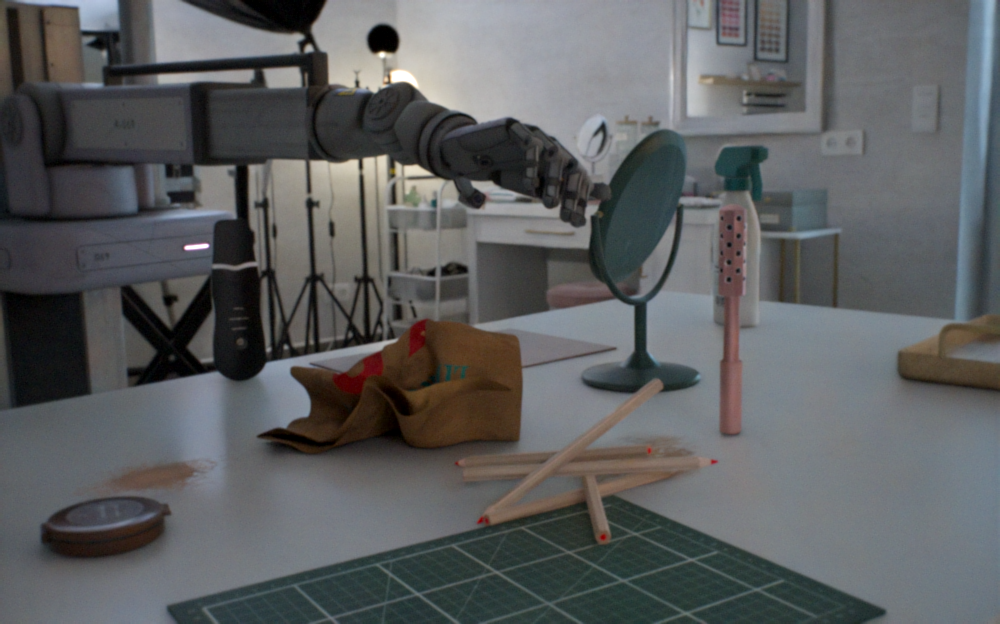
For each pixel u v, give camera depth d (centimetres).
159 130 125.6
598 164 449.6
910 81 349.5
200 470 79.9
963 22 335.0
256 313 110.0
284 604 55.4
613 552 61.4
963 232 346.4
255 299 109.8
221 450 85.1
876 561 59.9
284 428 83.8
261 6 402.8
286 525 67.7
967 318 355.7
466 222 445.8
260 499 72.9
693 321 141.2
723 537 64.0
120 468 80.8
